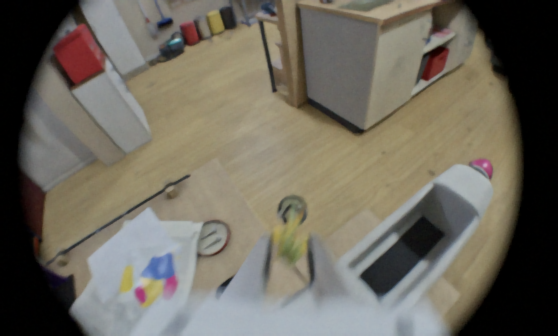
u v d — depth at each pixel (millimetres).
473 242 1036
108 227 559
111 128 1862
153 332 58
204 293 415
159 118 2390
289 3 1399
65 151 1906
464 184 244
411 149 1507
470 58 2127
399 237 291
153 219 549
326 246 434
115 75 1914
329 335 57
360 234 437
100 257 502
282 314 66
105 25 2781
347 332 58
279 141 1801
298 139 1776
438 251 268
